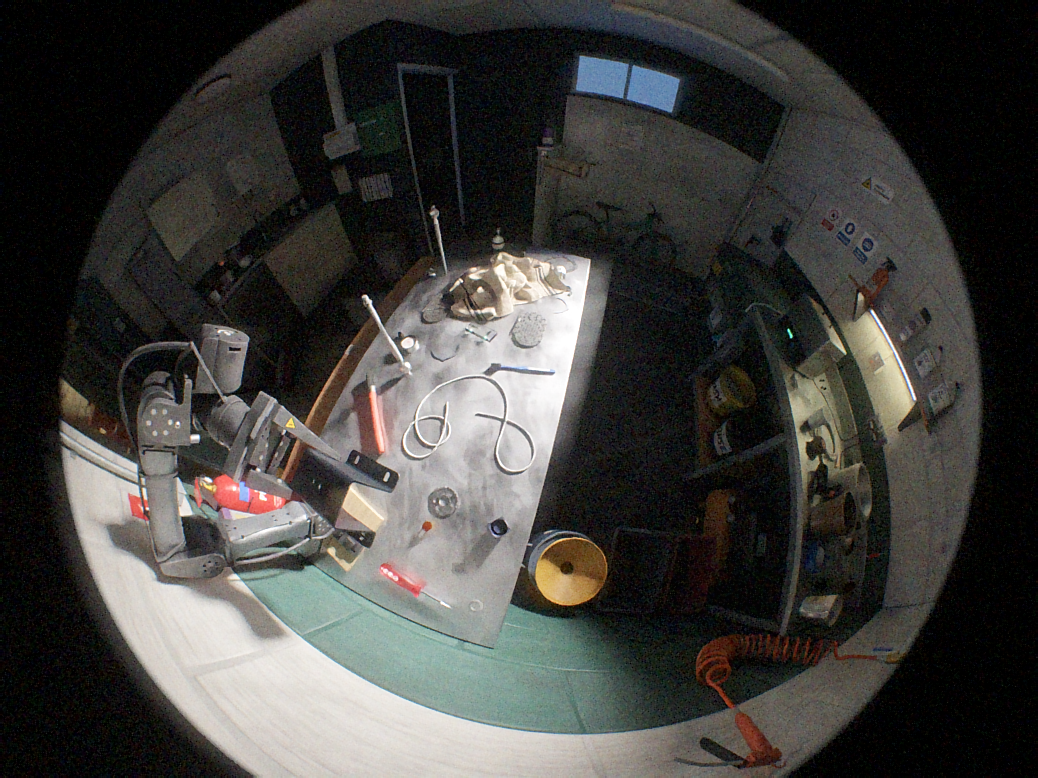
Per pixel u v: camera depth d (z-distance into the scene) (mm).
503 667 326
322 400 783
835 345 507
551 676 313
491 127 1495
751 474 1229
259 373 1650
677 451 1500
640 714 173
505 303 785
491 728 148
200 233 549
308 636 195
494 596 457
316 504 185
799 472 542
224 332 147
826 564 356
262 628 140
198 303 795
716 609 669
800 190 648
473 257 970
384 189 1470
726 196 1471
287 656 126
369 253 2240
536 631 547
